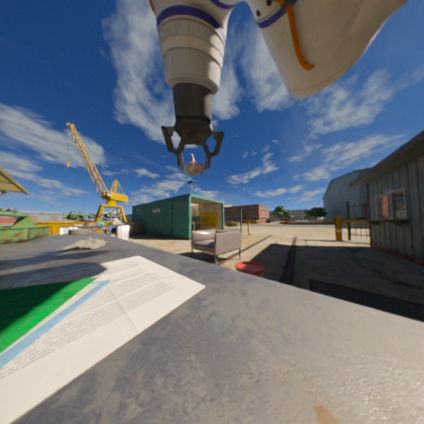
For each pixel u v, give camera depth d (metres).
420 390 0.062
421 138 1.462
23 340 0.088
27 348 0.084
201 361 0.075
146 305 0.126
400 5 0.126
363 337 0.090
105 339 0.090
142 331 0.096
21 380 0.067
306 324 0.102
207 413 0.055
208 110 0.218
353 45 0.146
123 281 0.176
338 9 0.119
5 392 0.062
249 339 0.089
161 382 0.066
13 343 0.085
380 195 2.719
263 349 0.082
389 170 2.365
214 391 0.062
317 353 0.080
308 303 0.128
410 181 2.003
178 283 0.170
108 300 0.134
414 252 1.979
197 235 2.216
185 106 0.204
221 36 0.160
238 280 0.178
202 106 0.207
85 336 0.092
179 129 0.245
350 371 0.070
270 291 0.150
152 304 0.127
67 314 0.113
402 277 1.460
